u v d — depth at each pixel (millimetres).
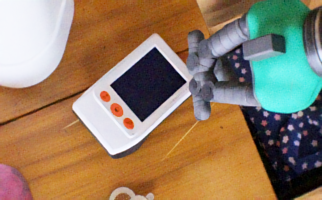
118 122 772
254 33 643
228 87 667
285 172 1335
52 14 742
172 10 846
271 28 632
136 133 770
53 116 806
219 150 798
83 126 803
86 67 824
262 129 1360
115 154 770
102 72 822
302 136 1352
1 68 757
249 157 796
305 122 1359
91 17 842
